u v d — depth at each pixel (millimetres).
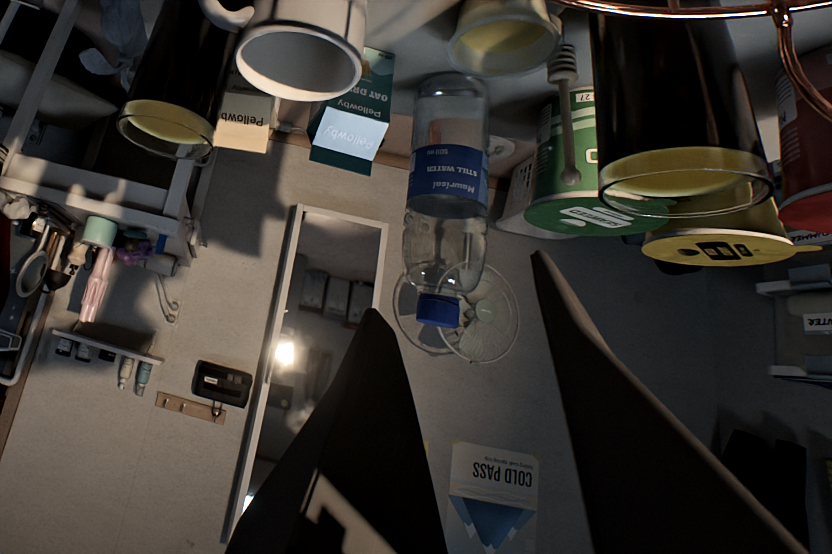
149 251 1496
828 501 1224
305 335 1773
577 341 77
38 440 1780
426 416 1742
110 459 1744
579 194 317
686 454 52
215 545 1615
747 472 1401
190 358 1875
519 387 1756
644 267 1897
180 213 1351
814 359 1031
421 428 1727
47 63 1520
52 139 2280
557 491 1606
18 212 1433
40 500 1697
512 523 1576
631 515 51
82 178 1375
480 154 356
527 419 1710
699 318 1799
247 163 2184
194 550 1612
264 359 1839
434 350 1833
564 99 311
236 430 1764
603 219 338
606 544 51
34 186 1346
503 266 1941
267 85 317
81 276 2023
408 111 466
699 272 1871
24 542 1642
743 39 267
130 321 1942
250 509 100
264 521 94
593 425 64
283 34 332
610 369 68
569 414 68
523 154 1833
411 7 334
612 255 1927
